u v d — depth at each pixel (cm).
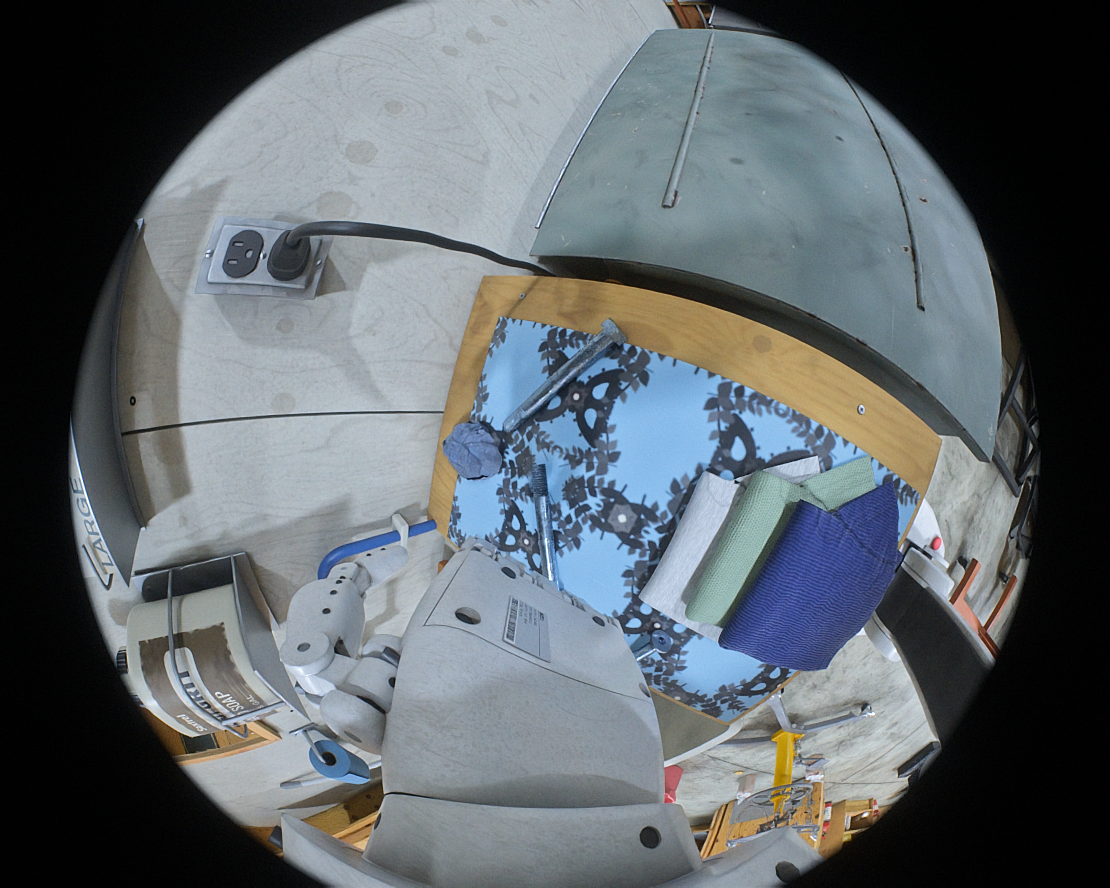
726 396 17.0
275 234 7.3
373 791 57.6
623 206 17.7
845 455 12.2
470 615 5.8
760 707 78.9
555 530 26.1
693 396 18.3
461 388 31.5
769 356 14.8
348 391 22.4
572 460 24.3
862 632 35.1
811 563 12.0
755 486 15.0
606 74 13.6
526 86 11.9
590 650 6.8
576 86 14.5
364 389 23.9
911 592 15.8
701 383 17.8
